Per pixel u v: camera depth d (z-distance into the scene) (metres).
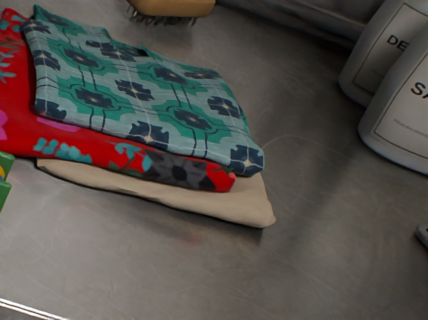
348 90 0.975
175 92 0.758
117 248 0.634
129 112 0.701
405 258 0.771
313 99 0.944
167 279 0.629
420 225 0.809
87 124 0.685
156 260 0.641
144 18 0.931
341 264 0.727
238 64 0.940
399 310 0.708
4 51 0.742
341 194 0.813
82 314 0.572
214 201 0.695
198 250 0.668
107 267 0.615
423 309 0.722
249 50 0.978
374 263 0.746
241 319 0.627
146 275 0.624
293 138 0.861
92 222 0.646
